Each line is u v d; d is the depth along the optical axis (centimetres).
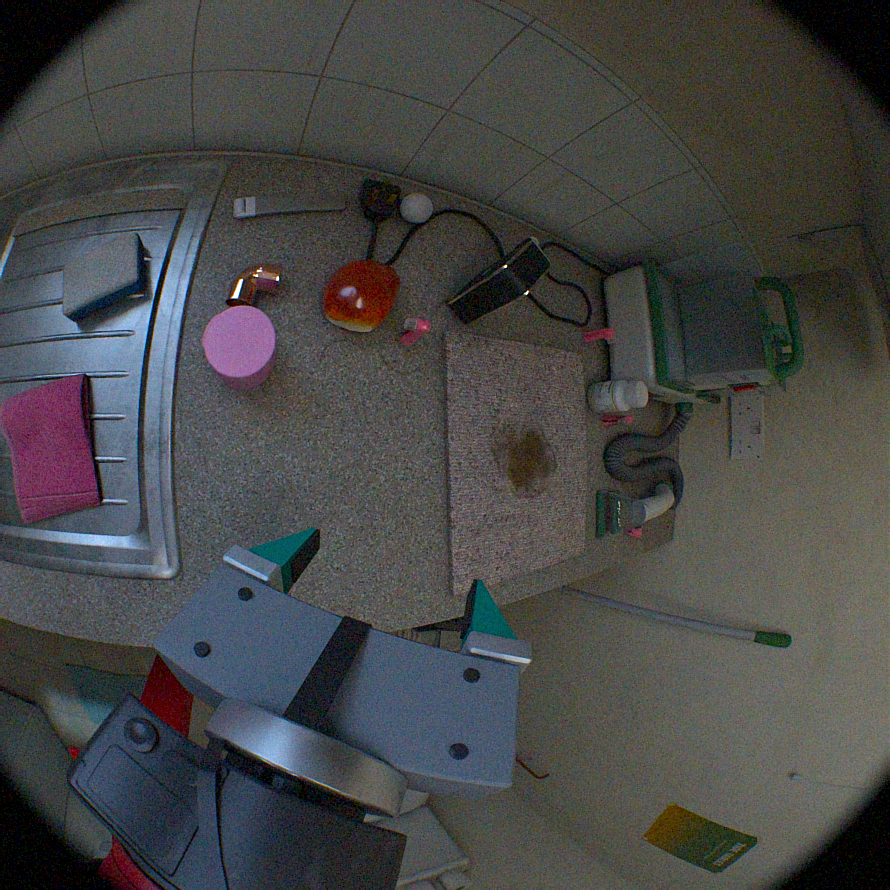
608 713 83.1
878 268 16.6
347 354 37.0
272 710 7.8
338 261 35.9
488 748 8.3
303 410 34.9
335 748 6.5
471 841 83.0
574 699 96.9
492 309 37.5
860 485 32.3
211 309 29.4
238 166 28.4
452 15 13.0
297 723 6.8
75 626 19.6
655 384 49.8
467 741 8.5
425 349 41.6
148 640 25.0
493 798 111.8
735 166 24.3
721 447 64.6
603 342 58.7
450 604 43.8
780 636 42.5
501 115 27.1
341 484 37.0
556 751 98.7
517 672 11.4
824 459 41.0
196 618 9.7
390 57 18.3
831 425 39.4
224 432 30.8
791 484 48.2
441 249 42.4
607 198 40.3
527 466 48.2
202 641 9.0
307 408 35.1
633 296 51.0
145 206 23.1
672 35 9.3
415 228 39.8
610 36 12.7
